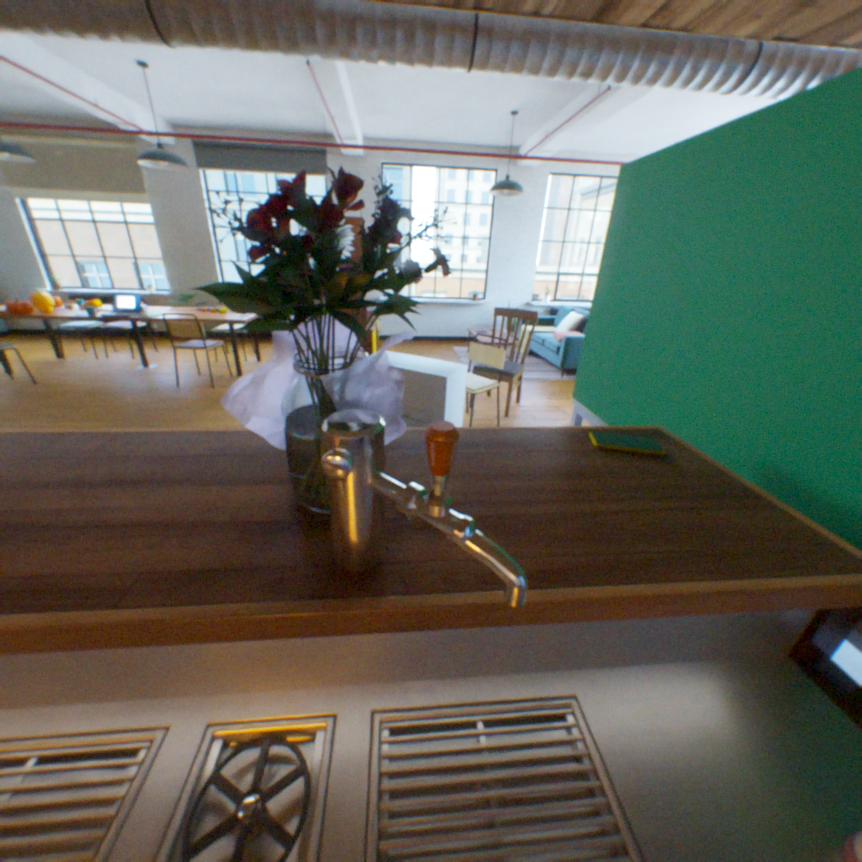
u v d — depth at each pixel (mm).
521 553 530
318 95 3606
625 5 1536
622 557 529
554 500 651
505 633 507
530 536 563
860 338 668
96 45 3353
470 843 402
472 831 394
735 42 2288
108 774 445
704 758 460
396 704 504
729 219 929
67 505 594
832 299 711
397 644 497
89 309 4130
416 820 401
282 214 436
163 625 417
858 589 499
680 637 545
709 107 4168
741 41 2291
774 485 819
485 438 870
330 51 2207
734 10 1539
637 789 431
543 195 6181
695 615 492
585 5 1549
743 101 3990
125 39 2141
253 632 434
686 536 575
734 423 915
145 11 2014
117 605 431
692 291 1045
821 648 571
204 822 410
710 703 519
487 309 6869
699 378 1020
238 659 482
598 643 534
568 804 417
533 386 4632
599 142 5488
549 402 4117
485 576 489
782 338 802
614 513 623
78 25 2057
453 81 3782
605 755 459
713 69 2349
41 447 761
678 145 1097
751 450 871
